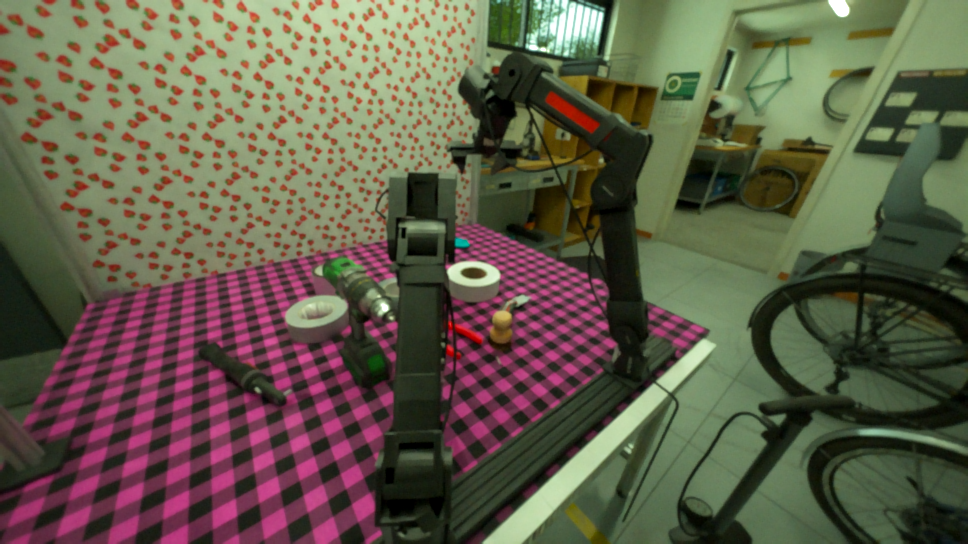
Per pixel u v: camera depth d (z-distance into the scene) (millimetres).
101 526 399
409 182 415
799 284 1472
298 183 1017
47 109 681
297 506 426
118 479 447
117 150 761
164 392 580
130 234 830
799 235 2645
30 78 654
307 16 876
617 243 540
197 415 541
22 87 653
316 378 624
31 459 444
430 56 1113
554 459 490
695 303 2375
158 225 855
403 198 397
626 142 480
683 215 4523
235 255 988
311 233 1099
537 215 3210
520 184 2298
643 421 586
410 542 330
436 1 1058
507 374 654
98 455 476
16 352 1301
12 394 1347
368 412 560
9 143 652
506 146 694
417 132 1190
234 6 786
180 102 793
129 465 465
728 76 4977
